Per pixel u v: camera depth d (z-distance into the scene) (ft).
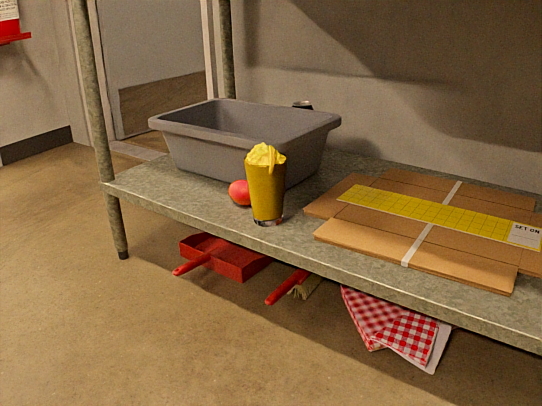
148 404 2.727
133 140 7.849
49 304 3.665
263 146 2.905
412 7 3.589
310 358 3.068
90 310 3.593
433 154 3.986
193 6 8.248
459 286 2.391
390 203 3.238
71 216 5.188
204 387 2.856
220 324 3.420
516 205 3.167
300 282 3.577
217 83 5.395
